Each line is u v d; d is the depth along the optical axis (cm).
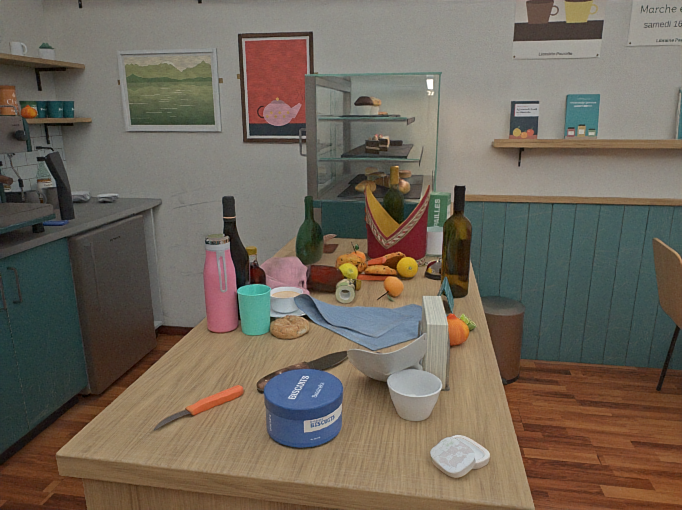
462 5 262.3
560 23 256.7
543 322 296.7
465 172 283.5
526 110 267.2
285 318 120.3
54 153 248.8
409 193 213.6
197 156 306.8
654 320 286.0
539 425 240.4
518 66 265.3
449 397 91.2
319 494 70.6
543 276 289.9
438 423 83.6
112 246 266.2
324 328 120.5
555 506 191.1
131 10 290.8
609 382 278.2
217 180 308.6
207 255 114.5
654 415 247.9
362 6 270.2
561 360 300.8
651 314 285.4
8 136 213.7
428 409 83.1
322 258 176.7
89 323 250.7
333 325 121.6
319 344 112.2
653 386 273.9
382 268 151.4
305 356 106.8
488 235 289.0
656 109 259.9
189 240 322.0
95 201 308.0
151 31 292.0
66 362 241.5
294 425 76.1
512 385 275.6
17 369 213.0
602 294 287.0
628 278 282.4
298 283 143.0
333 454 76.2
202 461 74.8
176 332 339.6
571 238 281.9
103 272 259.6
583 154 271.0
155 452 76.8
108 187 321.8
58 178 246.6
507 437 79.9
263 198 306.8
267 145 298.0
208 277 114.7
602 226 277.6
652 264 278.4
